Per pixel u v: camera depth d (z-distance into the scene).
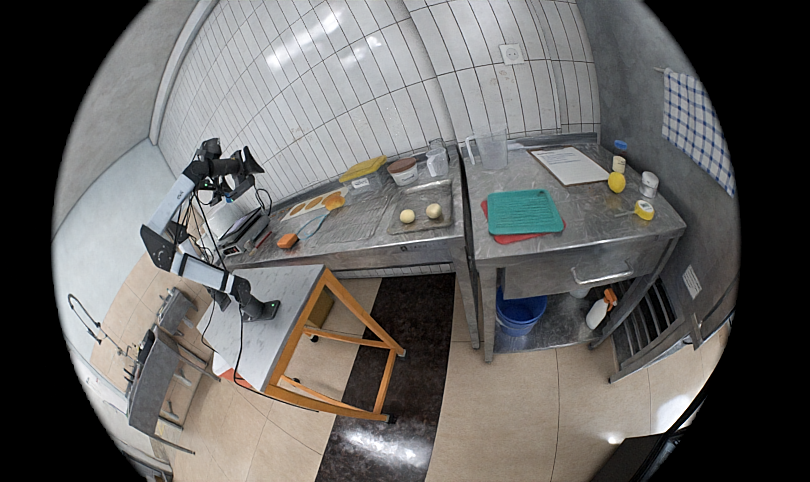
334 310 1.634
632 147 0.341
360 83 0.737
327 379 1.155
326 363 1.259
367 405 0.949
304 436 0.841
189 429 0.801
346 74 0.713
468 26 0.431
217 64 0.623
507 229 0.407
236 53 0.594
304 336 1.519
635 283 0.442
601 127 0.498
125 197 0.814
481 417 0.706
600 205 0.339
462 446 0.621
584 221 0.336
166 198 0.288
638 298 0.346
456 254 0.524
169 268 0.292
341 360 1.245
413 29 0.523
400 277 1.648
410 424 0.798
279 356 0.414
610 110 0.387
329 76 0.725
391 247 0.554
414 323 1.286
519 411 0.646
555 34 0.347
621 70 0.208
